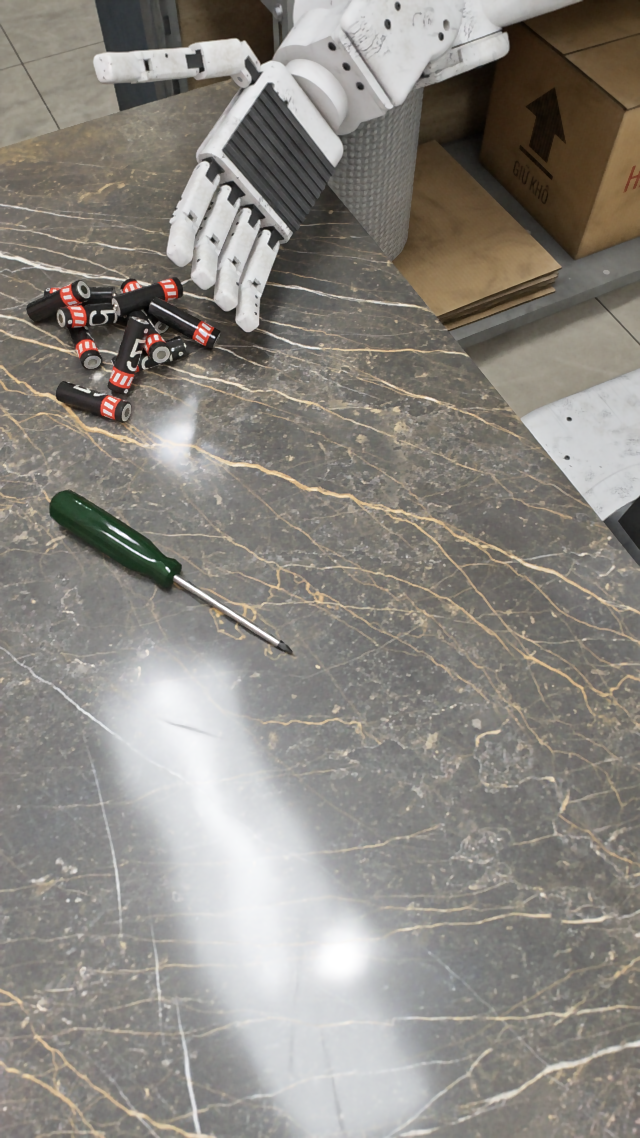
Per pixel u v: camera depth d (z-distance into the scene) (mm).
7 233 595
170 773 398
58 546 462
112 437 501
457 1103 330
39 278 571
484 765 400
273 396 516
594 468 909
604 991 350
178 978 353
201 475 486
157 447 497
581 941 360
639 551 784
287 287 565
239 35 1275
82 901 369
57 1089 332
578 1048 339
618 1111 328
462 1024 344
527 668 425
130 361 500
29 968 355
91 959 357
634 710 413
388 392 518
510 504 476
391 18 489
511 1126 326
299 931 363
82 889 372
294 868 376
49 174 630
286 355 534
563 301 1422
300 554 459
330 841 382
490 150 1555
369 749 404
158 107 673
